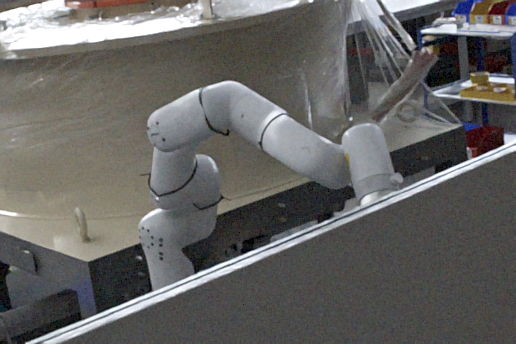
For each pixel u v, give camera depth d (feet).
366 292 4.308
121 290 13.429
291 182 11.993
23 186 11.838
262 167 11.791
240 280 3.875
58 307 12.888
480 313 4.813
